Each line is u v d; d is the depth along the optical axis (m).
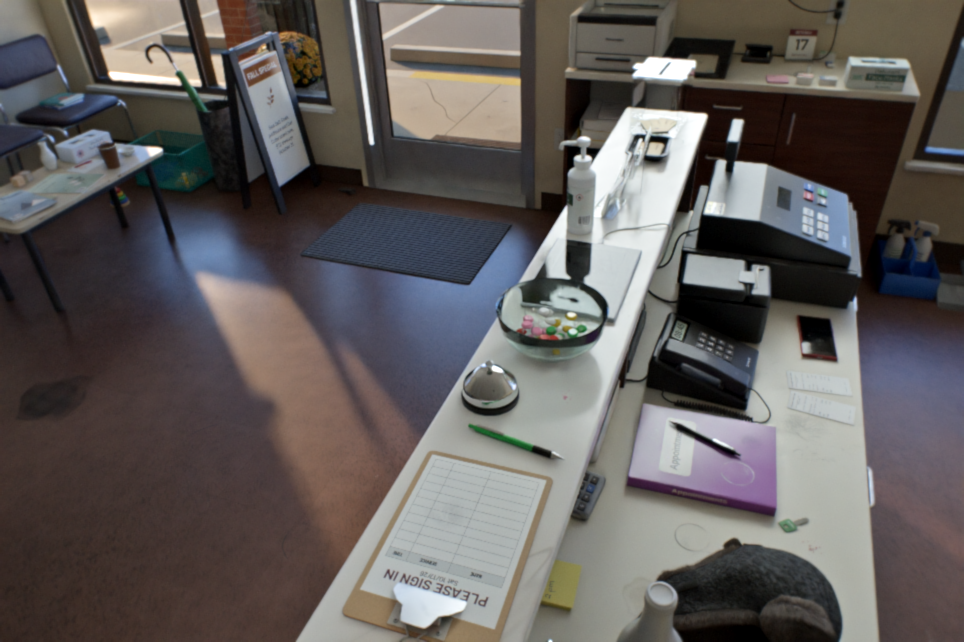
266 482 2.314
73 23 4.309
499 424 0.981
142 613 1.945
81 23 4.309
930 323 2.858
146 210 4.018
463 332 2.941
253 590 1.989
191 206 4.036
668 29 2.861
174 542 2.134
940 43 2.774
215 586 2.004
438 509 0.861
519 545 0.814
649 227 1.423
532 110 3.523
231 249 3.604
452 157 3.981
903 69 2.528
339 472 2.336
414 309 3.094
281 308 3.144
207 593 1.987
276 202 3.857
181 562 2.075
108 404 2.664
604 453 1.323
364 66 3.779
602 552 1.147
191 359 2.869
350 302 3.160
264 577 2.022
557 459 0.924
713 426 1.338
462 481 0.895
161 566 2.066
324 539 2.120
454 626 0.736
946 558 1.979
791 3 2.881
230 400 2.653
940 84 2.872
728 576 0.992
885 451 2.311
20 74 4.097
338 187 4.163
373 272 3.362
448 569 0.792
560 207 3.773
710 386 1.403
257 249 3.593
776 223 1.645
